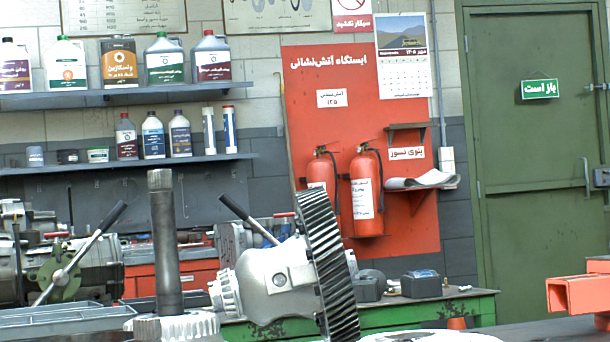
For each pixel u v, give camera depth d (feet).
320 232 4.733
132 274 16.553
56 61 17.396
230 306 4.902
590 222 20.800
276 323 8.841
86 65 18.177
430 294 9.221
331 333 4.734
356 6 19.508
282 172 19.029
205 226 18.618
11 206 12.376
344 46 19.422
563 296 5.167
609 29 20.921
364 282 9.251
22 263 11.547
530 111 20.546
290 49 19.145
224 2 18.845
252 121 18.918
